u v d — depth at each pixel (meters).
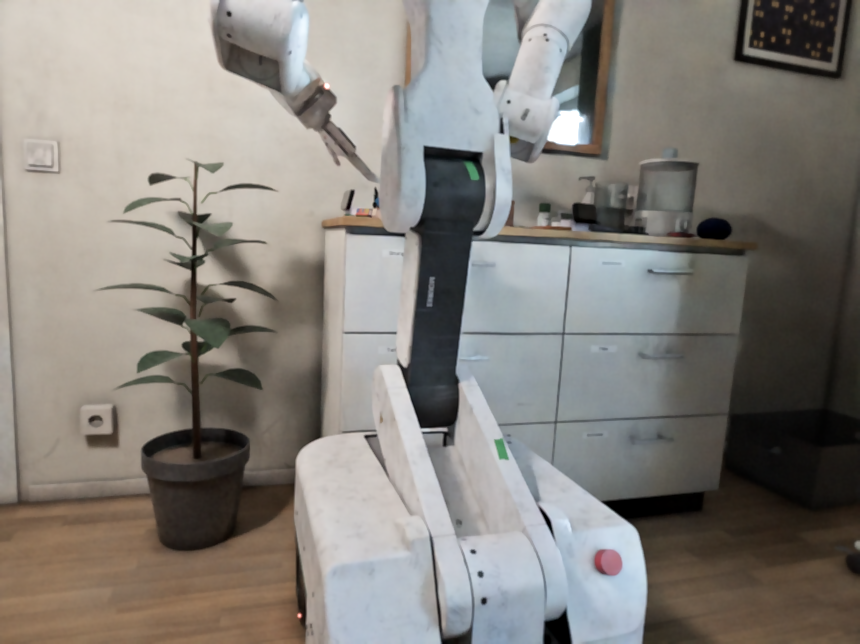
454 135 1.010
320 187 1.747
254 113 1.662
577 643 0.821
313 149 1.724
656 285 1.576
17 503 1.626
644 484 1.669
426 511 0.857
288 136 1.698
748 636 1.222
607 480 1.628
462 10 1.008
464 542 0.834
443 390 1.124
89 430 1.626
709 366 1.672
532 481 1.062
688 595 1.358
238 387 1.766
